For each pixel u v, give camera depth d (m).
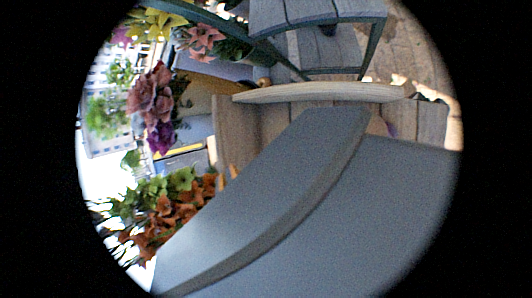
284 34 0.598
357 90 0.136
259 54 0.512
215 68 0.606
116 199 0.135
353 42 0.399
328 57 0.499
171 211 0.235
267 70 0.719
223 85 0.343
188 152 1.665
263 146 0.363
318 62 0.535
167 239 0.177
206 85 0.275
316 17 0.165
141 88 0.149
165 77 0.173
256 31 0.237
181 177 0.328
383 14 0.083
